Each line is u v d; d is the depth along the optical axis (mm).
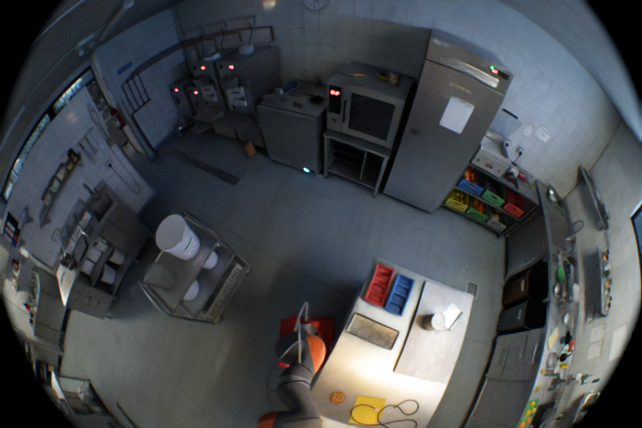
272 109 2154
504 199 1861
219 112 2629
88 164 1357
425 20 1287
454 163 1723
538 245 1459
